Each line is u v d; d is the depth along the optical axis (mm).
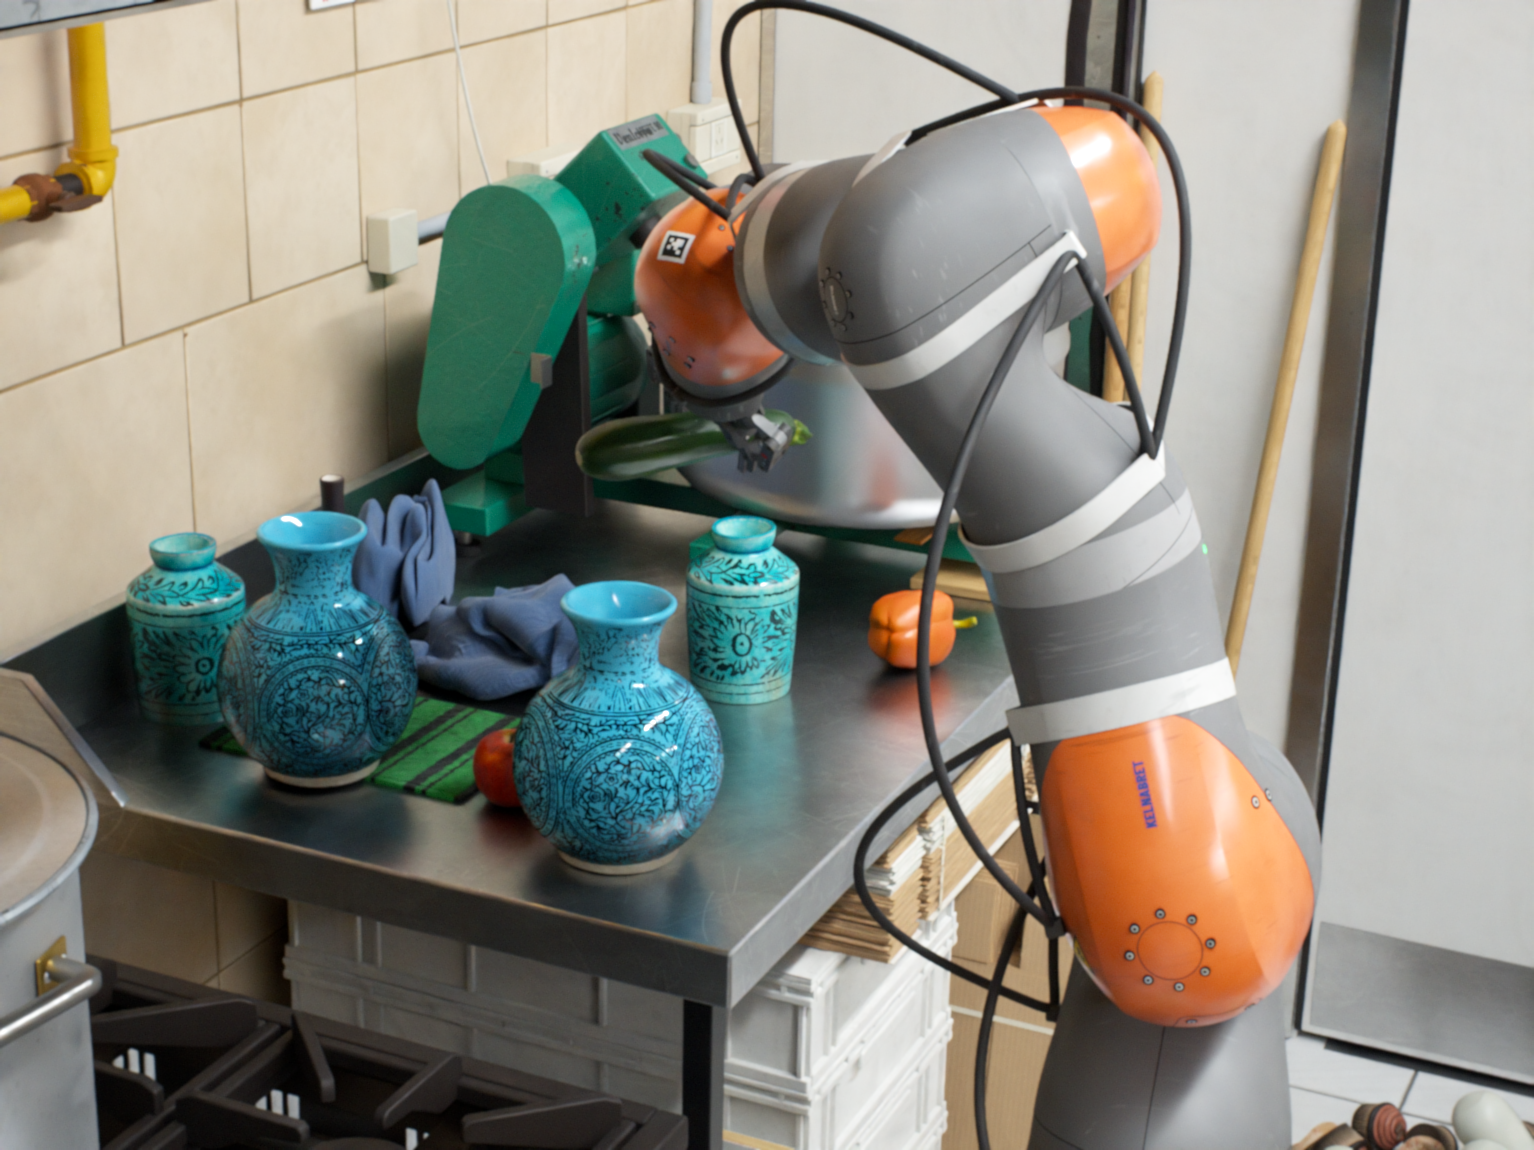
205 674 2309
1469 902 3471
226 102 2467
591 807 2009
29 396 2276
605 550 2796
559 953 2017
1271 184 3297
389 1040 1842
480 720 2342
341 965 2676
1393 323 3281
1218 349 3392
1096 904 1555
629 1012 2544
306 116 2589
